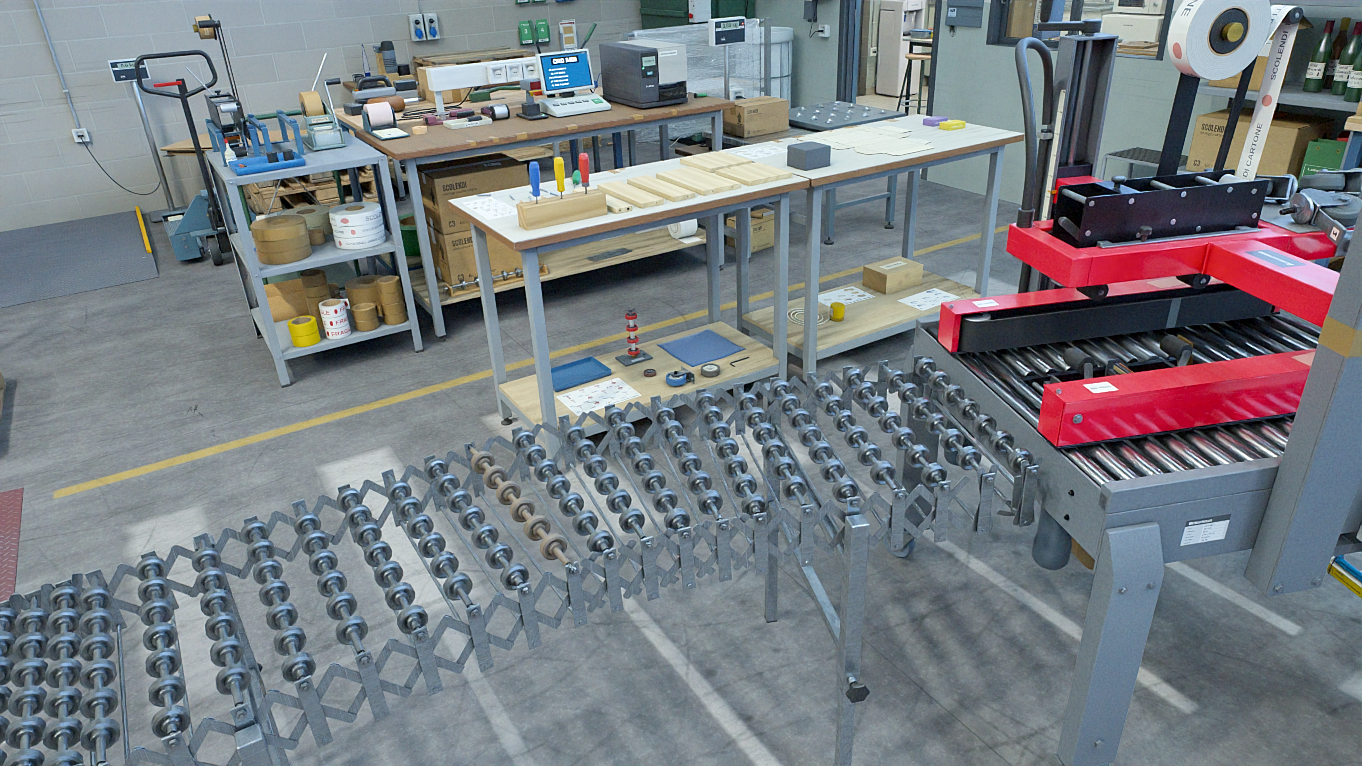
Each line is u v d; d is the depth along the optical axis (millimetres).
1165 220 1716
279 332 3978
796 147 3246
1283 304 1532
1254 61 1703
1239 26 1576
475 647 1452
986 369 2032
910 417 2358
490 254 4352
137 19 6061
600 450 2025
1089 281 1665
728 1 7389
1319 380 1467
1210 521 1601
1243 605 2384
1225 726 2035
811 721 2097
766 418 2088
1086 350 2060
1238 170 1776
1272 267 1553
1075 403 1611
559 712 2153
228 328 4444
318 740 1356
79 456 3360
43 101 5955
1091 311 2036
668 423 1878
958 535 2706
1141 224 1710
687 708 2148
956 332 2011
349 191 6249
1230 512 1602
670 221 2942
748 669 2252
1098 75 2083
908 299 3937
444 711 2171
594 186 3161
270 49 6544
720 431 1861
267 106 6671
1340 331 1417
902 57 9279
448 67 4353
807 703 2146
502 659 2320
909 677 2206
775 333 3414
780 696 2169
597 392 3260
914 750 2011
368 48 6891
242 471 3214
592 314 4409
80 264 5331
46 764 1187
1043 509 1781
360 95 4696
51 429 3563
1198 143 4303
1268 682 2145
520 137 3962
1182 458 1645
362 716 2167
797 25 7144
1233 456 1653
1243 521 1618
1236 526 1621
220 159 3745
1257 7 1584
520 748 2062
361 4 6753
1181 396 1651
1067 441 1647
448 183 4110
